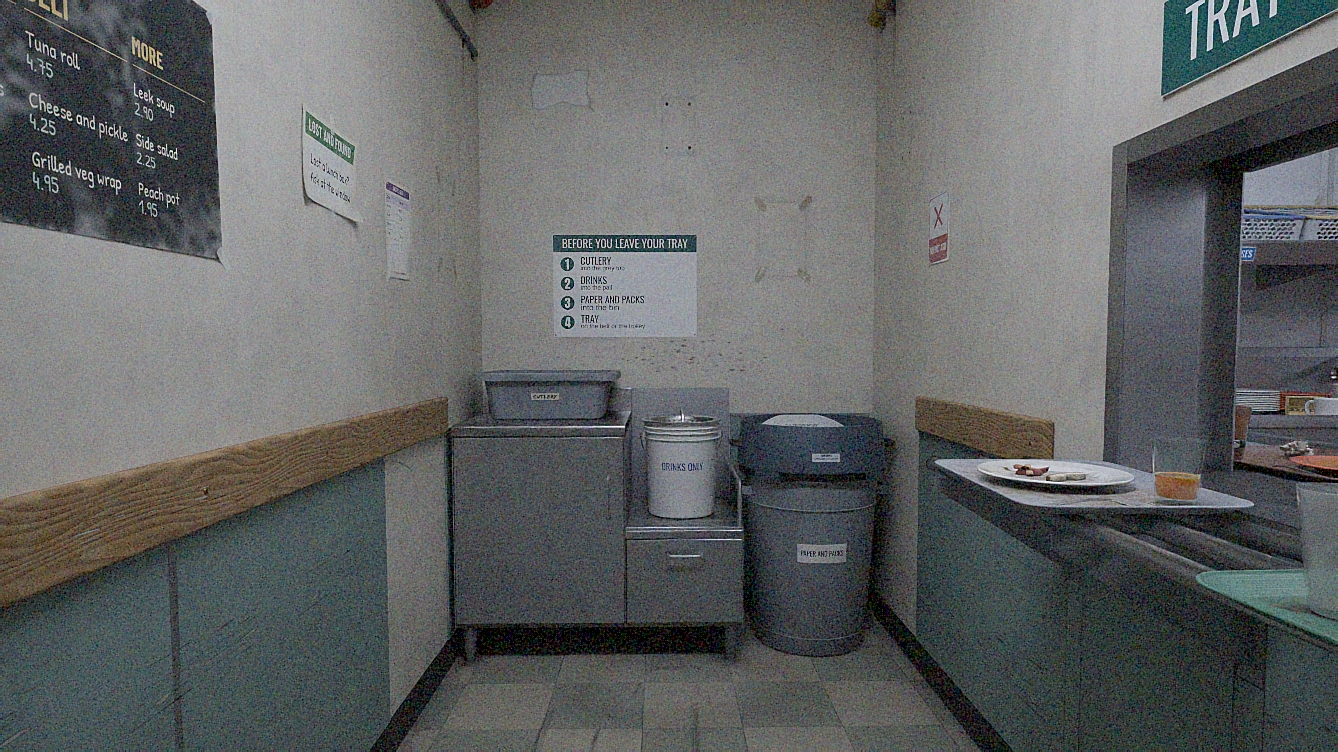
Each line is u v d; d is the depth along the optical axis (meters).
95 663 1.005
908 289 2.773
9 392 0.881
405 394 2.247
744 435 2.863
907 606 2.793
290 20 1.553
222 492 1.258
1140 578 1.145
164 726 1.144
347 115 1.835
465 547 2.655
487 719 2.311
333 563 1.735
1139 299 1.481
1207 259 1.531
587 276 3.198
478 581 2.662
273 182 1.483
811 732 2.229
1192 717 1.284
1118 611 1.492
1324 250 2.695
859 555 2.773
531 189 3.176
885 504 3.064
